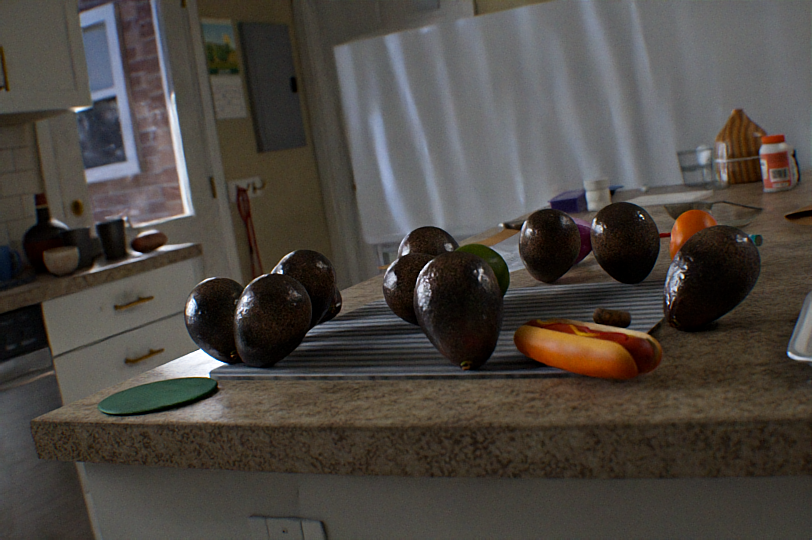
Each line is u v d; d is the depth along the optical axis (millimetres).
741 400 568
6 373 2046
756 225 1307
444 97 2586
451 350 733
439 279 740
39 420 806
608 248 941
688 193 1840
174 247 2670
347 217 4574
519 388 682
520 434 600
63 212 3035
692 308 750
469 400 672
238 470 710
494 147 2548
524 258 1080
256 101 4049
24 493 2053
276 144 4162
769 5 2132
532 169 2504
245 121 4024
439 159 2626
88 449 781
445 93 2580
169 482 780
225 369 887
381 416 666
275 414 714
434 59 2579
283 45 4262
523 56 2459
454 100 2569
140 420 753
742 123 1949
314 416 692
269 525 732
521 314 931
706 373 639
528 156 2502
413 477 672
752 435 534
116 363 2372
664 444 559
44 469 2116
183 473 771
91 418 783
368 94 2695
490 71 2505
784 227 1246
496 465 612
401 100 2651
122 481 806
